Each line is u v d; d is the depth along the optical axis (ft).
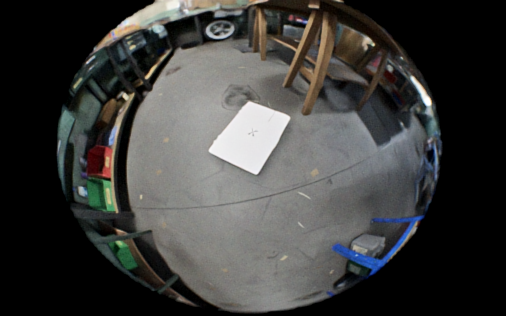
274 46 4.096
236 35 5.370
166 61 3.916
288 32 3.129
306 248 1.324
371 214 1.413
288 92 2.599
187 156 2.007
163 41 3.906
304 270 1.044
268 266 1.188
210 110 2.384
